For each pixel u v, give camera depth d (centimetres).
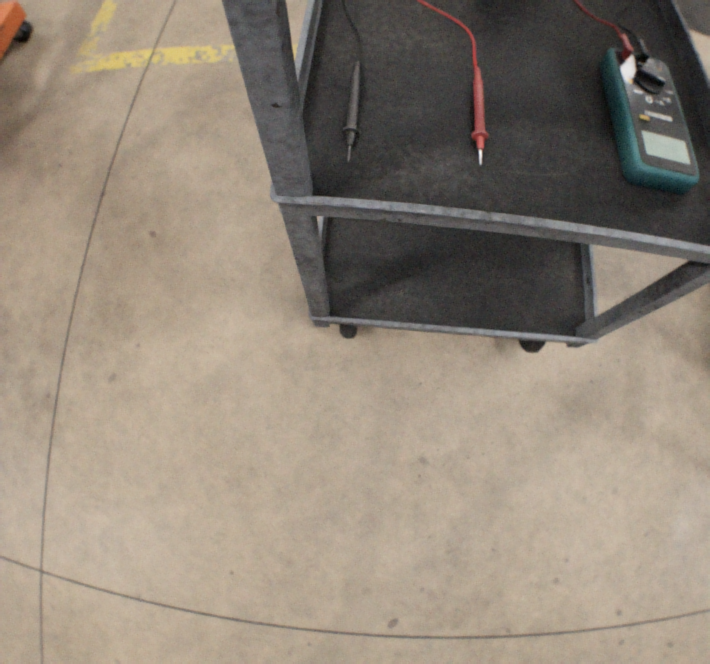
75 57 125.8
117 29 128.2
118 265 106.9
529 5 51.0
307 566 90.2
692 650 80.9
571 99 46.9
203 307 104.0
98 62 124.5
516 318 81.9
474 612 86.9
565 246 85.3
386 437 96.7
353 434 96.9
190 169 113.1
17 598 86.6
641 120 42.4
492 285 83.5
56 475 94.6
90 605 87.1
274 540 91.6
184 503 93.5
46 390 99.5
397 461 95.4
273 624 86.9
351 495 93.8
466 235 85.9
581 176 44.3
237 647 85.5
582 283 83.4
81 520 92.1
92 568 89.4
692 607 84.0
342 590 88.8
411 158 44.8
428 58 48.2
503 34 49.4
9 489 93.5
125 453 96.0
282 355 101.2
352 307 82.7
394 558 90.4
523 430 96.5
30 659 82.6
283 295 104.5
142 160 114.2
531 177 44.3
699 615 83.3
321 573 89.8
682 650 81.2
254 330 102.6
